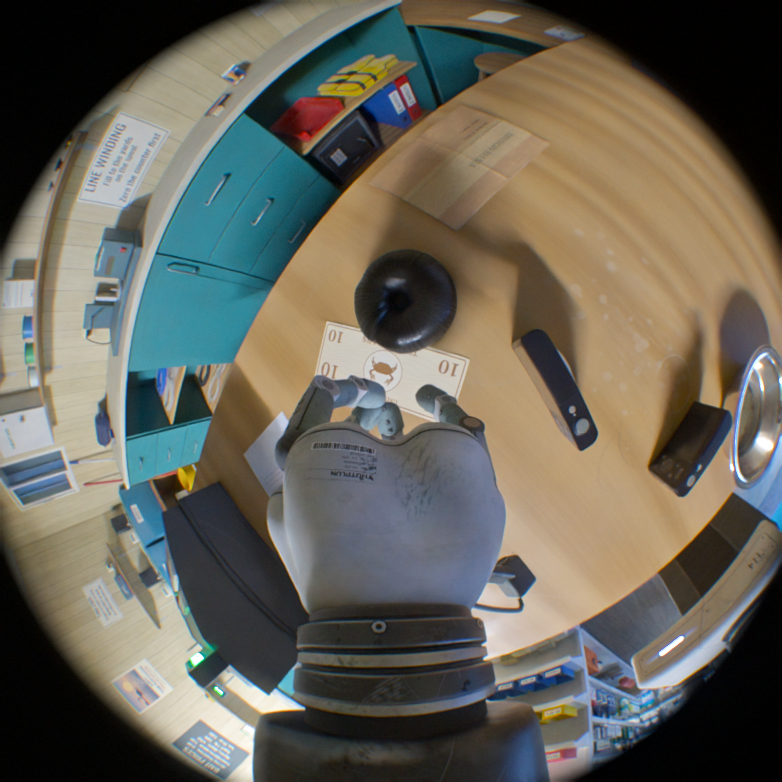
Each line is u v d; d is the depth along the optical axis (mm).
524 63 101
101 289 616
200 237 669
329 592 54
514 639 243
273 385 305
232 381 336
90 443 977
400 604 50
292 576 78
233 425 349
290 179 750
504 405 218
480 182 183
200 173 454
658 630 706
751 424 89
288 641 252
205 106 353
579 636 840
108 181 287
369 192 226
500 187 179
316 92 600
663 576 281
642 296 151
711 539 194
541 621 226
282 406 304
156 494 1754
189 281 775
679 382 146
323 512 62
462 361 224
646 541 170
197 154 381
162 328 806
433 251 217
